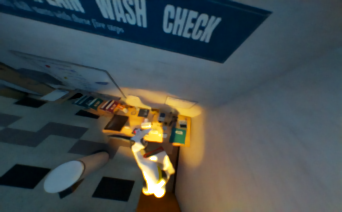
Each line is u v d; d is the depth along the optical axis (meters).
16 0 0.373
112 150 1.609
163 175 0.624
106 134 1.770
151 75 0.696
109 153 1.571
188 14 0.326
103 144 1.647
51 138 1.572
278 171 0.393
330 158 0.292
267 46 0.381
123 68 0.672
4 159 1.306
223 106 0.898
